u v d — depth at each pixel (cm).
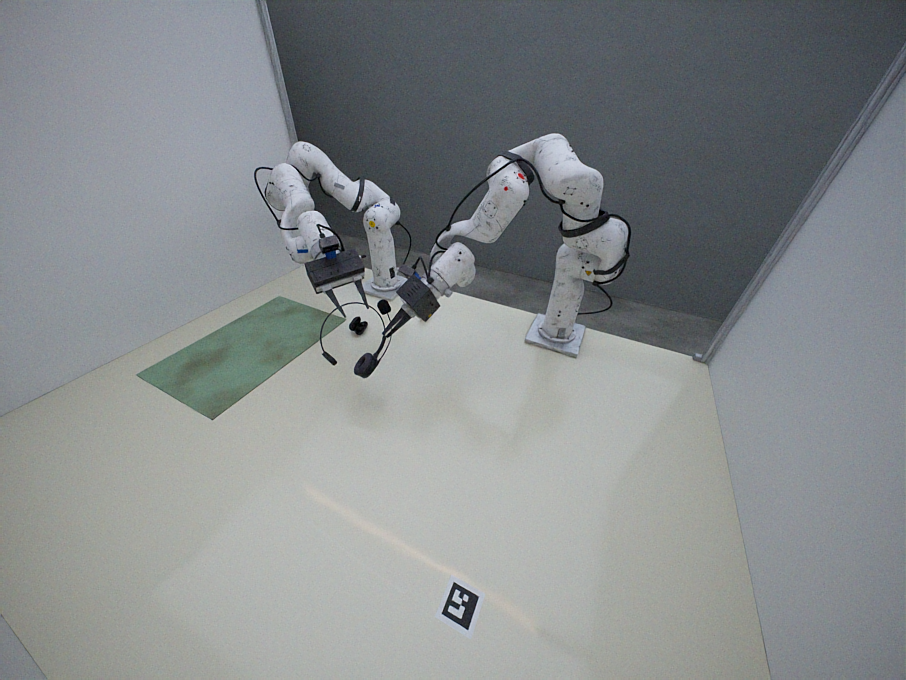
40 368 83.6
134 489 66.6
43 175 75.1
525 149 73.9
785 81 183.0
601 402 88.3
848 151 66.0
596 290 295.7
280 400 86.1
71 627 49.6
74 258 83.5
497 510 65.1
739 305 89.3
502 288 297.3
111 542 58.9
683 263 253.9
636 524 63.6
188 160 99.3
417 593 54.1
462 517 63.9
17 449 73.0
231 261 119.8
